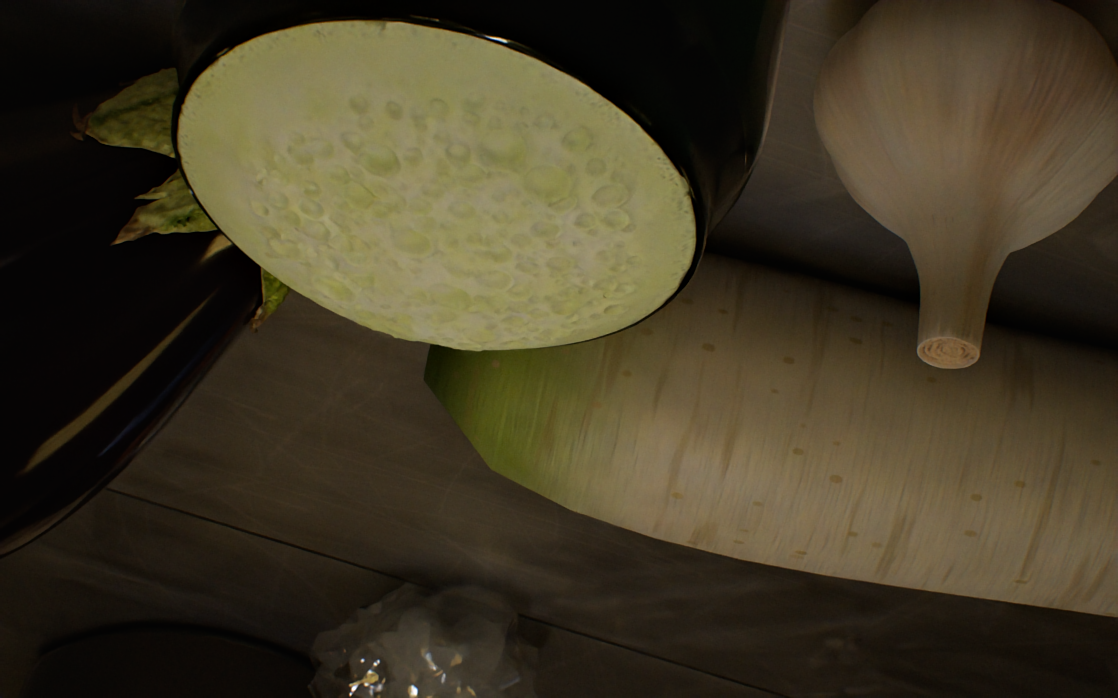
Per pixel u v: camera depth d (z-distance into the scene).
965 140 0.375
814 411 0.459
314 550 0.669
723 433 0.459
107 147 0.438
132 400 0.449
